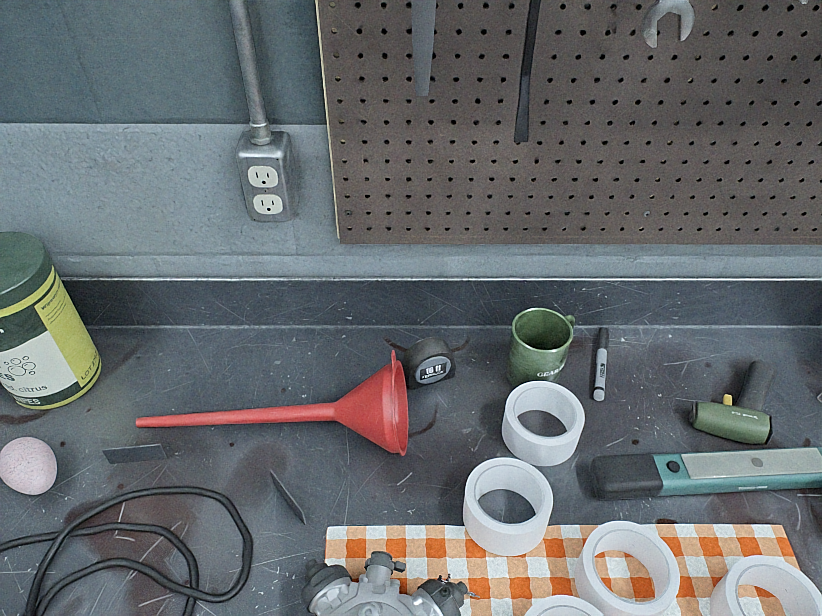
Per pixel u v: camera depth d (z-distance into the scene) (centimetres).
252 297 94.2
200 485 79.8
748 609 69.6
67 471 80.9
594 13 64.2
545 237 84.6
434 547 74.1
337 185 78.4
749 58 67.6
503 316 97.7
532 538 71.6
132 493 77.9
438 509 77.8
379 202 80.3
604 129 73.4
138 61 69.6
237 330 98.2
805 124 73.2
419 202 80.4
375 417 76.7
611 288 93.7
